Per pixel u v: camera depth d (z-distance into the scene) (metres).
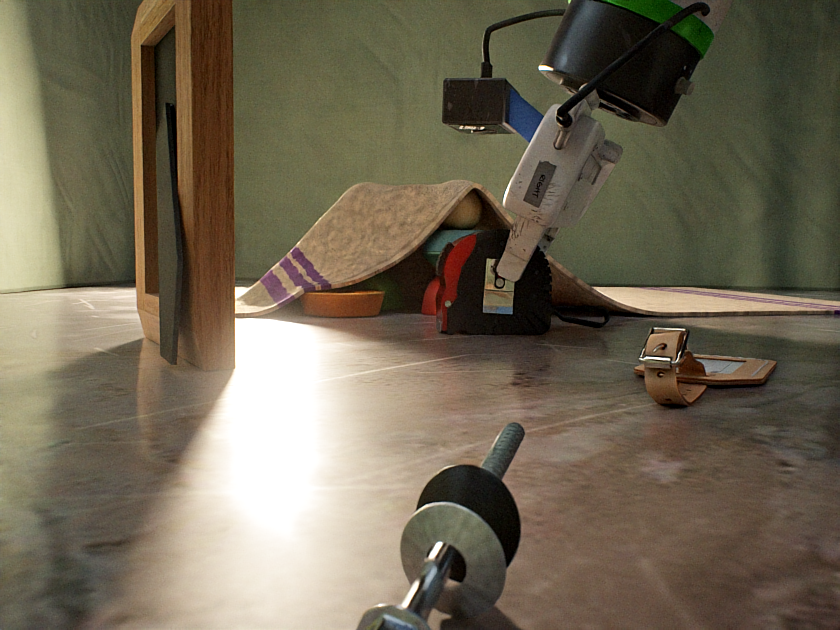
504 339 0.563
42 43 1.081
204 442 0.262
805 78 1.286
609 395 0.354
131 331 0.588
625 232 1.346
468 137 1.378
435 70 1.372
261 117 1.419
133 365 0.425
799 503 0.206
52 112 1.109
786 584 0.156
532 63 1.343
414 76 1.384
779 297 1.027
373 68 1.386
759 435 0.280
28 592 0.148
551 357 0.474
